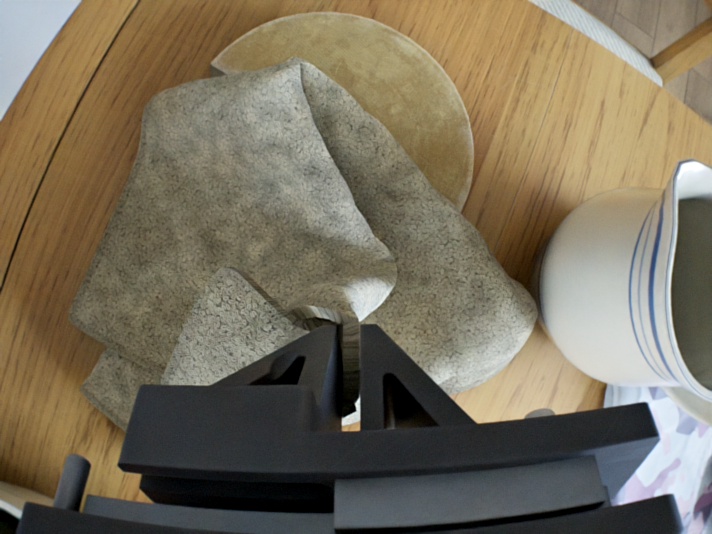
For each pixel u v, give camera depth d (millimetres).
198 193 233
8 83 233
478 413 261
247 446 73
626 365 183
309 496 76
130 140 242
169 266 234
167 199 237
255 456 71
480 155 262
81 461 76
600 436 68
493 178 263
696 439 270
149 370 222
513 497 65
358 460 70
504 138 264
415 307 231
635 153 274
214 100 203
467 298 221
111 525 62
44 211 236
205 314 151
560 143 268
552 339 231
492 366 243
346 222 222
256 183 222
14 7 232
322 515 71
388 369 114
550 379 265
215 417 77
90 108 240
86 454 237
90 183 240
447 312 225
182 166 233
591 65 272
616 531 56
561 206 267
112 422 239
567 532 58
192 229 234
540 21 269
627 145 274
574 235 208
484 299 218
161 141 231
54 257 237
